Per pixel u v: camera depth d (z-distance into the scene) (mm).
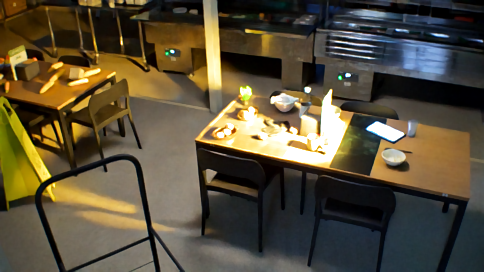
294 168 2889
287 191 3754
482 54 4180
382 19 5088
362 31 4705
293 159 2866
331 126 3143
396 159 2803
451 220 3356
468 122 4665
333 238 3252
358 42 4644
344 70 4960
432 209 3480
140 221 3476
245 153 2986
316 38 4818
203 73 6006
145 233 3356
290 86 5345
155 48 5901
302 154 2913
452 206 3498
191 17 5339
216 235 3321
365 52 4665
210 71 4724
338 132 3141
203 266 3057
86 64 4471
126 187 3863
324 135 3011
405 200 3592
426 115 4825
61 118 3702
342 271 2974
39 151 4414
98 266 3068
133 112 5087
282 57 5172
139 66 6313
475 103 5046
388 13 5308
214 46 4596
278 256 3118
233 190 3058
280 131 3135
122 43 6558
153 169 4090
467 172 2675
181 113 5027
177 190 3810
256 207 3588
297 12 5476
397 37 4521
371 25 5174
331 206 2879
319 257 3095
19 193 3586
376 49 4599
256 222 3433
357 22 5227
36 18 8952
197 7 6020
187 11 5949
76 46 6543
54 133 4293
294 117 3348
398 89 5415
